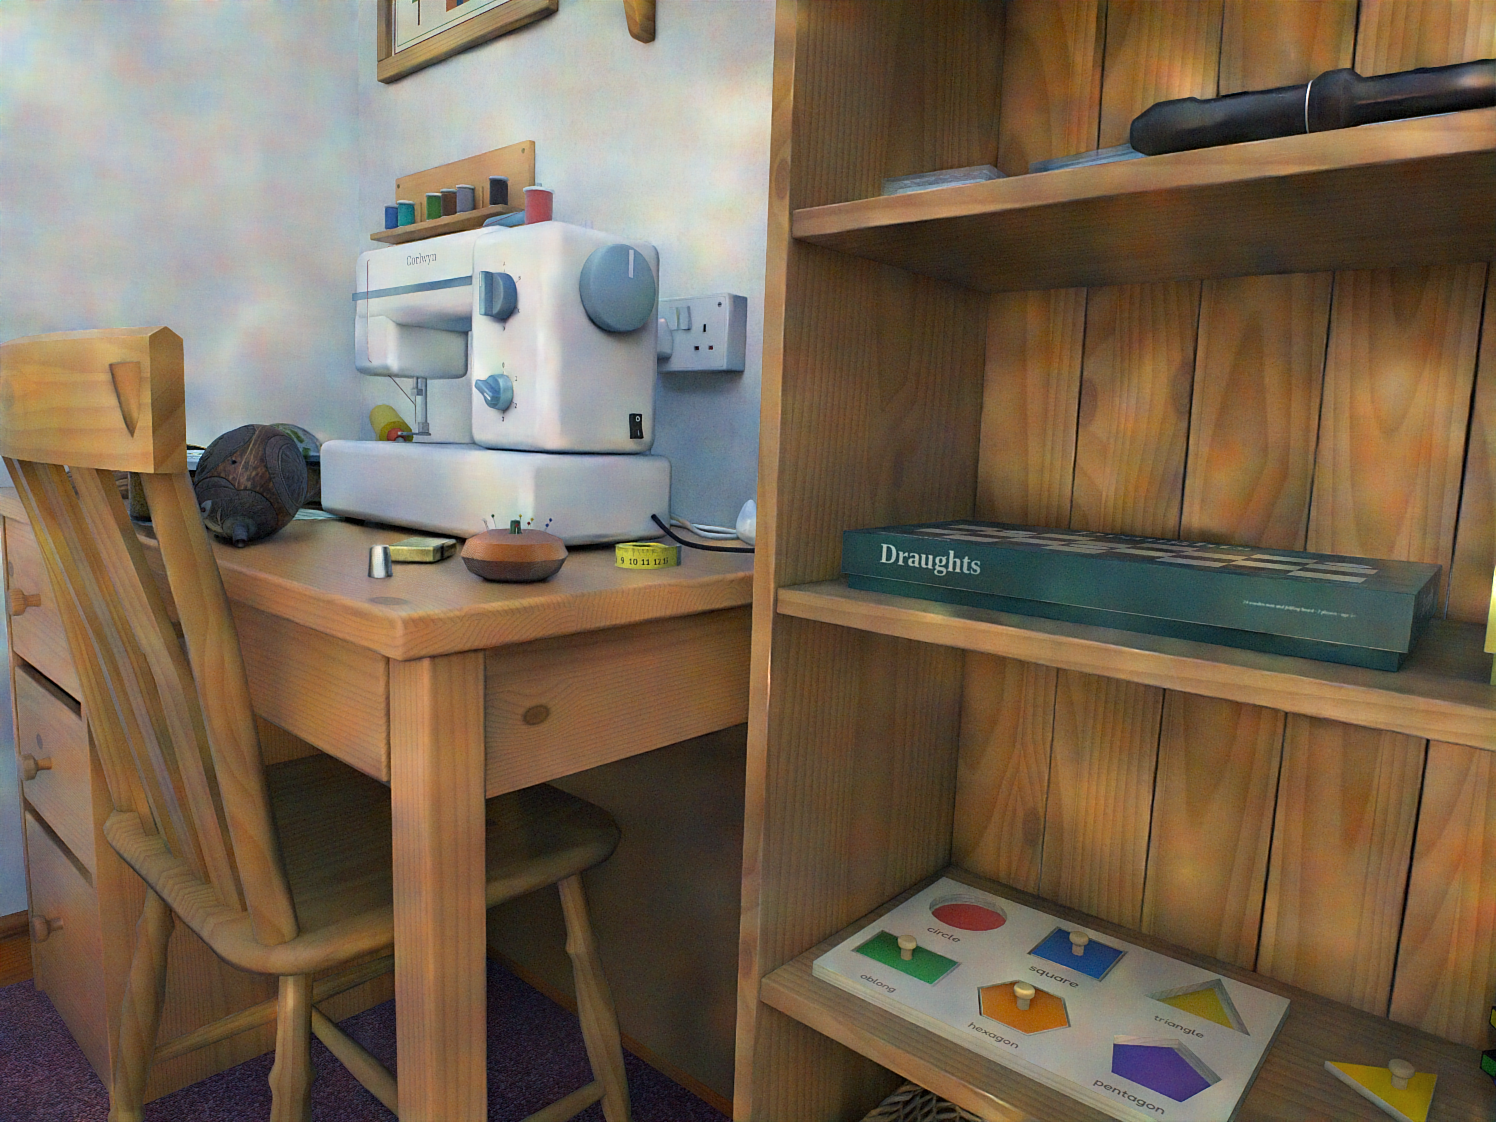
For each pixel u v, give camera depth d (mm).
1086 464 819
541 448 801
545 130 1316
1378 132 430
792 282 664
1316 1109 595
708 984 1162
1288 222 549
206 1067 1217
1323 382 702
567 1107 963
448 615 561
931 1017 666
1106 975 732
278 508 811
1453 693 445
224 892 774
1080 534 730
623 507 857
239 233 1531
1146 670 519
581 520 823
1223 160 474
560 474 801
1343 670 486
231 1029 1069
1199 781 775
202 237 1491
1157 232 591
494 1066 1271
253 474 795
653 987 1231
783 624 699
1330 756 711
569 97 1278
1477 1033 659
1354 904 706
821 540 722
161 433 600
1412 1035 675
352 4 1620
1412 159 423
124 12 1375
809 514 708
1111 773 824
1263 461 727
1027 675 869
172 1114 1149
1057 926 799
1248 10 709
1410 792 678
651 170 1185
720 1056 1158
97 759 1087
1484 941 654
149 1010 983
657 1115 1191
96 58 1357
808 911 765
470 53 1420
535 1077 1253
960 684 912
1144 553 614
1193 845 782
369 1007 1384
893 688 823
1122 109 776
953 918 820
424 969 600
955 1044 653
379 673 607
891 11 713
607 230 1247
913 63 742
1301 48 688
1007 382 861
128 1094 994
